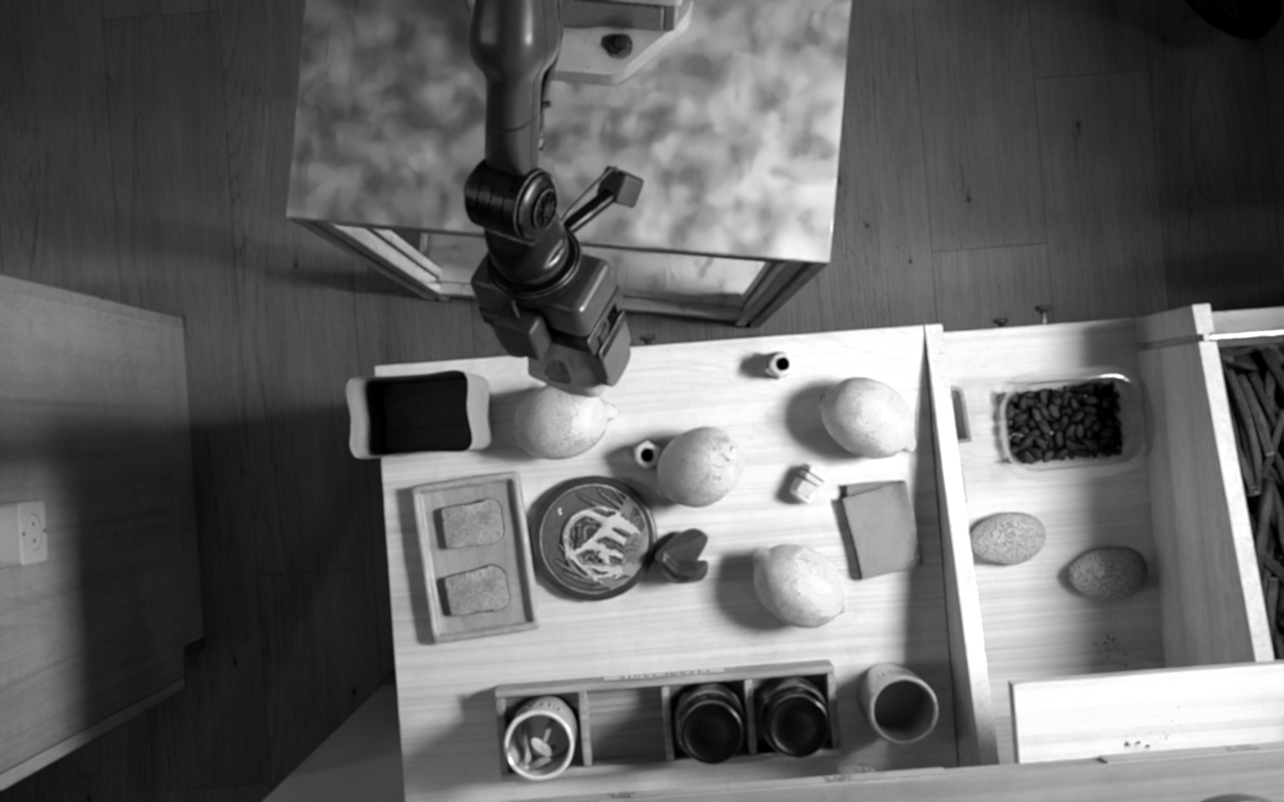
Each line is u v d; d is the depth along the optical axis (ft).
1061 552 5.385
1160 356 5.170
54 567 5.942
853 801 2.670
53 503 5.980
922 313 7.878
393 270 6.311
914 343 4.833
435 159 4.785
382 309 7.868
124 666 6.629
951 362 5.401
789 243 4.782
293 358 7.860
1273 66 7.917
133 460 6.943
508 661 4.803
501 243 3.278
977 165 7.898
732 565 4.813
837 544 4.816
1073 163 7.900
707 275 7.385
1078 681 3.974
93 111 7.889
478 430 4.434
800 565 4.600
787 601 4.592
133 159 7.884
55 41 7.898
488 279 3.447
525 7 2.923
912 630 4.810
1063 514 5.388
